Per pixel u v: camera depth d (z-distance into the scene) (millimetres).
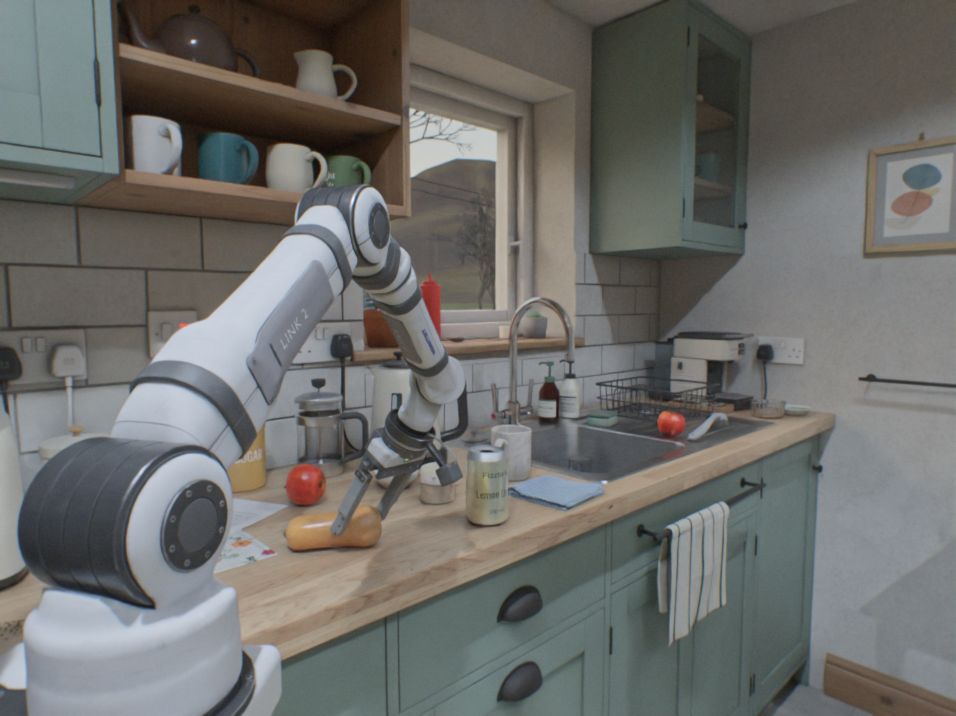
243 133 1190
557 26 1826
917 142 1682
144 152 910
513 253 2055
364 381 1425
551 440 1669
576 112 1912
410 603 769
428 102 1772
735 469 1507
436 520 964
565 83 1867
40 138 724
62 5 730
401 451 778
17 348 965
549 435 1664
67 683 288
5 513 726
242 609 683
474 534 905
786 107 1944
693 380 2034
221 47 977
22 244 969
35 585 744
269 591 726
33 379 982
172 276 1124
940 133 1662
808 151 1905
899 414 1770
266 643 639
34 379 983
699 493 1382
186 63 879
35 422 995
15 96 705
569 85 1881
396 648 810
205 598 330
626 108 1862
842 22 1816
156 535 298
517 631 977
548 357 1880
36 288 985
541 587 1012
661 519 1271
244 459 1112
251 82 944
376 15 1178
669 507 1291
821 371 1915
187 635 308
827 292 1889
